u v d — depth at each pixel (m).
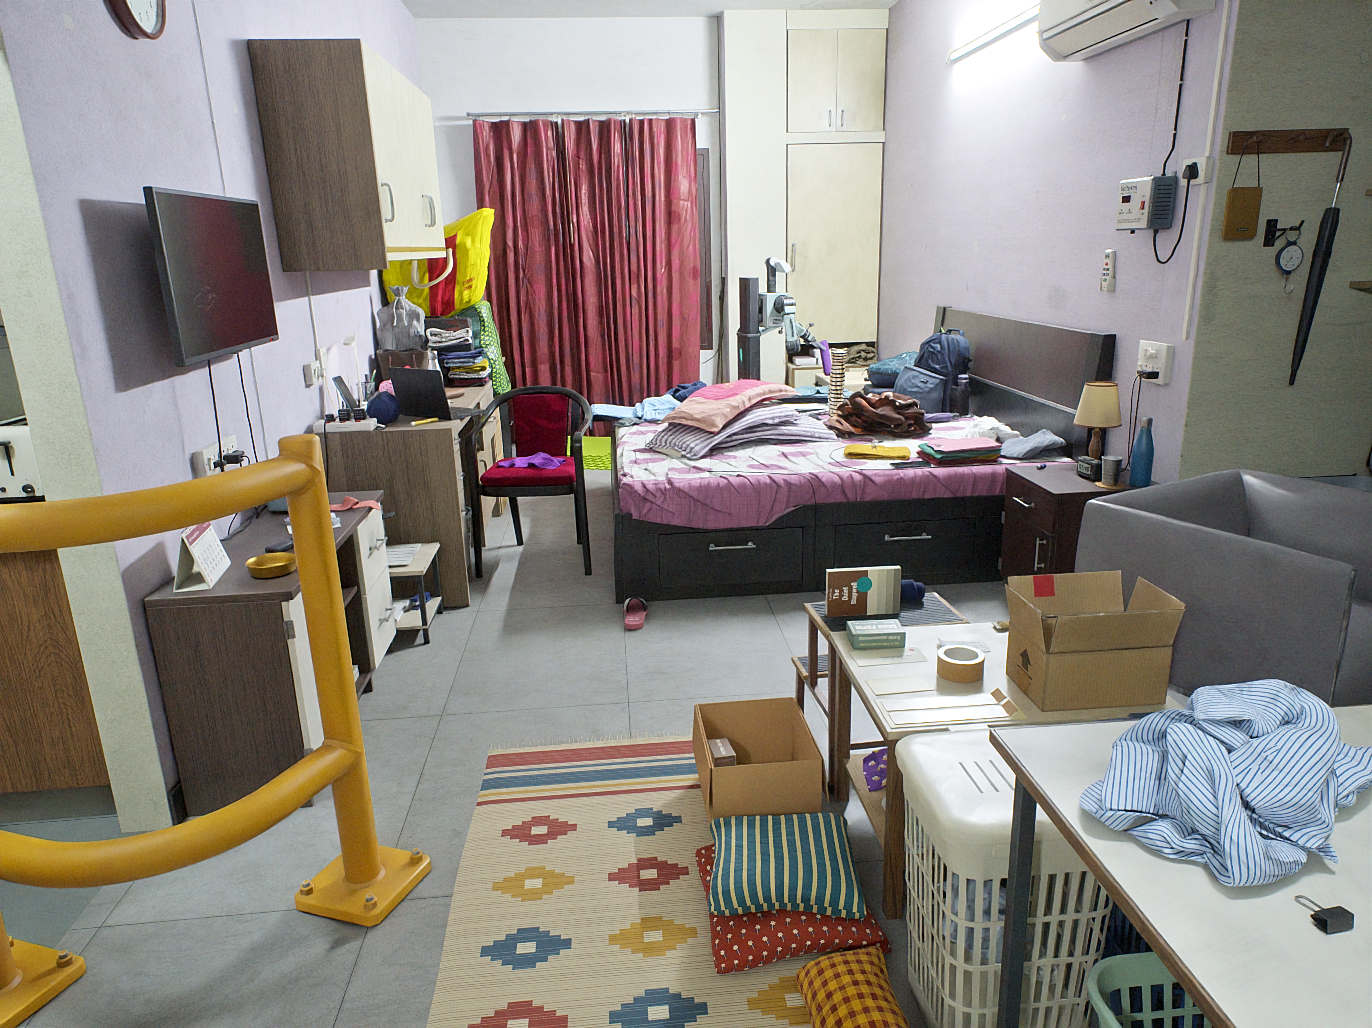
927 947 1.914
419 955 1.999
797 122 6.671
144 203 2.490
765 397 4.566
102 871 1.710
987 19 4.921
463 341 4.791
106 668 2.332
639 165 6.746
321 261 3.507
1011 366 4.642
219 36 3.054
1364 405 3.450
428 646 3.555
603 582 4.182
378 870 2.195
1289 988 0.896
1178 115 3.354
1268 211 3.217
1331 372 3.402
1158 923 0.982
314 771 1.982
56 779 2.470
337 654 2.020
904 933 2.022
